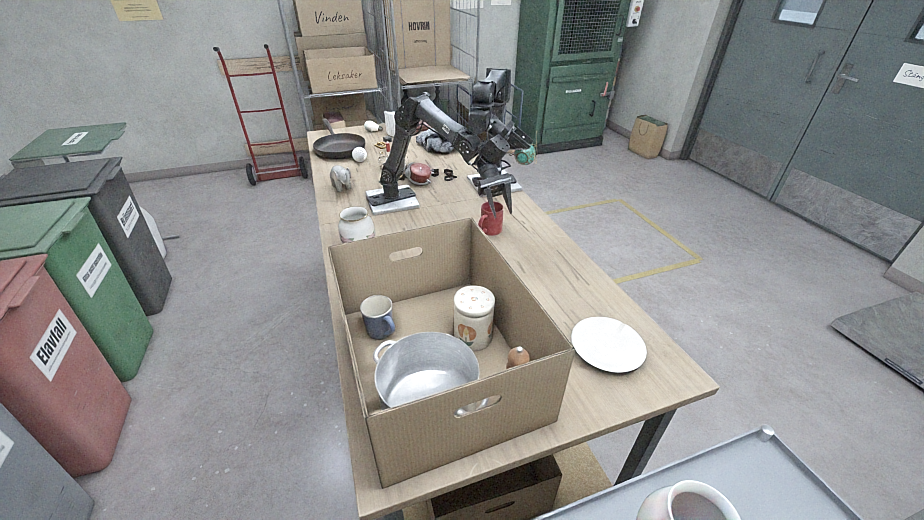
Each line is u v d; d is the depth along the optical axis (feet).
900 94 8.553
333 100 11.794
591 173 13.042
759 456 2.912
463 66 13.745
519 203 5.494
